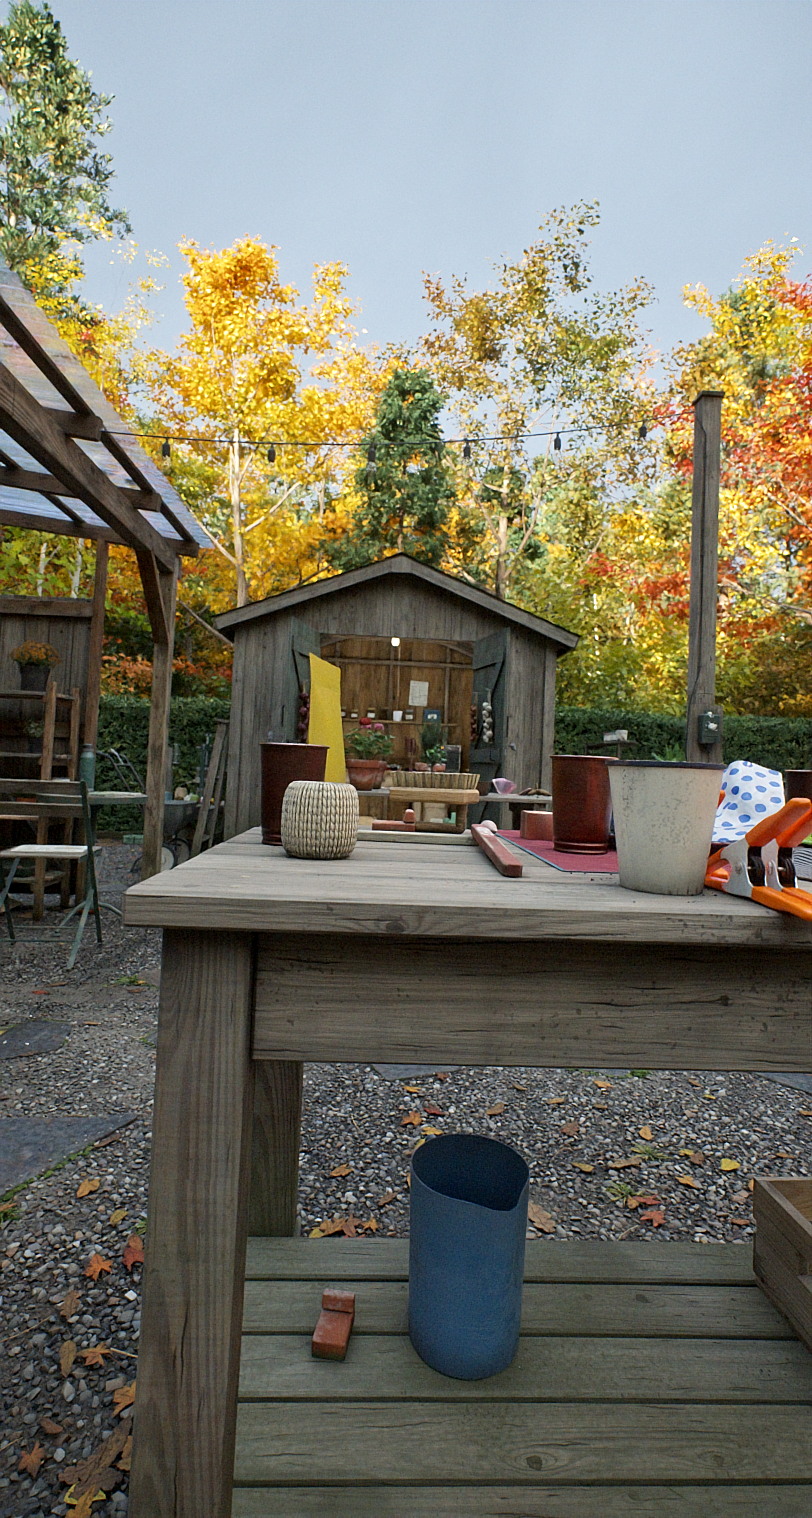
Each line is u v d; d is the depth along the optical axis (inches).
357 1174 60.60
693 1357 30.70
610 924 18.99
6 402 88.06
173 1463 19.12
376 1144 65.47
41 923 144.38
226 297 818.11
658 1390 28.99
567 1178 61.19
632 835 21.81
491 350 972.29
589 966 20.84
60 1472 34.30
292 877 21.65
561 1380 29.22
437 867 25.32
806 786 39.94
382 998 20.52
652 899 20.44
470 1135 34.33
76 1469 34.50
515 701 214.92
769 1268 34.29
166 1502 19.08
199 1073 19.51
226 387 877.14
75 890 158.34
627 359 795.50
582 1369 29.80
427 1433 26.68
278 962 20.41
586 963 20.84
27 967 114.64
